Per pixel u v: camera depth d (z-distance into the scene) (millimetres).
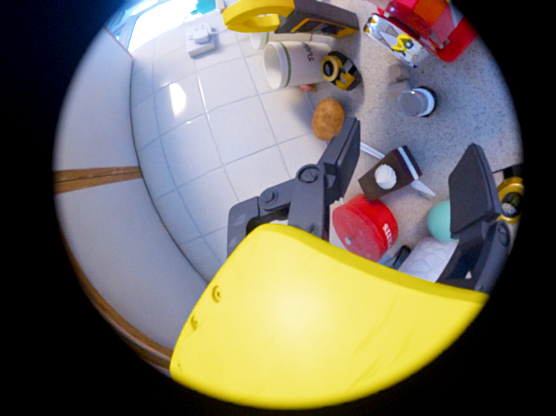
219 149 295
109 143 116
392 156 142
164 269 172
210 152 289
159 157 243
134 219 155
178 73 232
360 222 229
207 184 291
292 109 342
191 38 196
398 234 216
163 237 227
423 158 133
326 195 56
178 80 236
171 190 260
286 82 207
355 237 261
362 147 243
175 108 246
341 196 67
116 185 128
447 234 75
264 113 321
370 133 217
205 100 271
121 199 134
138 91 189
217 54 260
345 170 57
